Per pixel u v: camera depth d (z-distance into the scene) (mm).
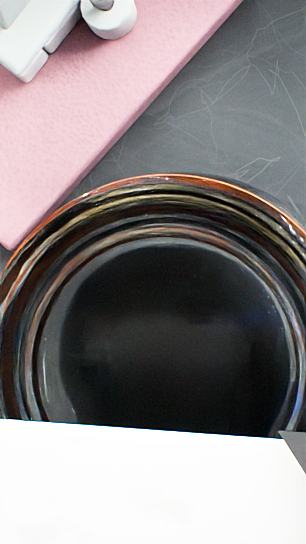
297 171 341
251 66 343
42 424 101
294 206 341
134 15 330
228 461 93
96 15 323
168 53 334
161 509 79
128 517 77
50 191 338
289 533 76
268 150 342
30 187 339
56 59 338
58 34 328
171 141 346
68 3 320
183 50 334
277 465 93
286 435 100
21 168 339
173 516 78
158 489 84
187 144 345
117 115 336
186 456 94
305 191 340
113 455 92
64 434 98
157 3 334
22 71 324
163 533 74
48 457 91
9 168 340
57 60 338
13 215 340
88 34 337
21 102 339
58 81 338
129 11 322
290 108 341
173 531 75
